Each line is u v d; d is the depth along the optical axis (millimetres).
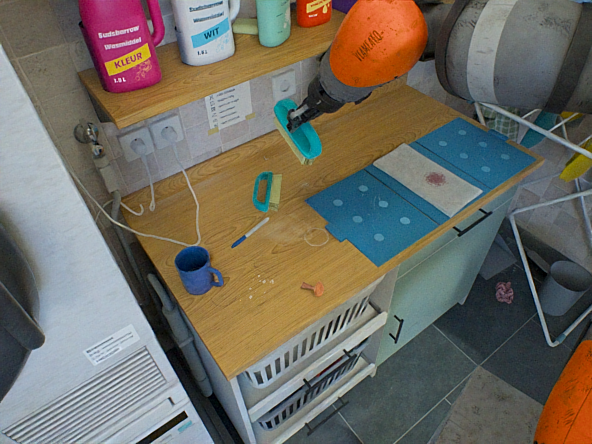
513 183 1311
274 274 1082
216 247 1150
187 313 1011
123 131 1116
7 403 545
